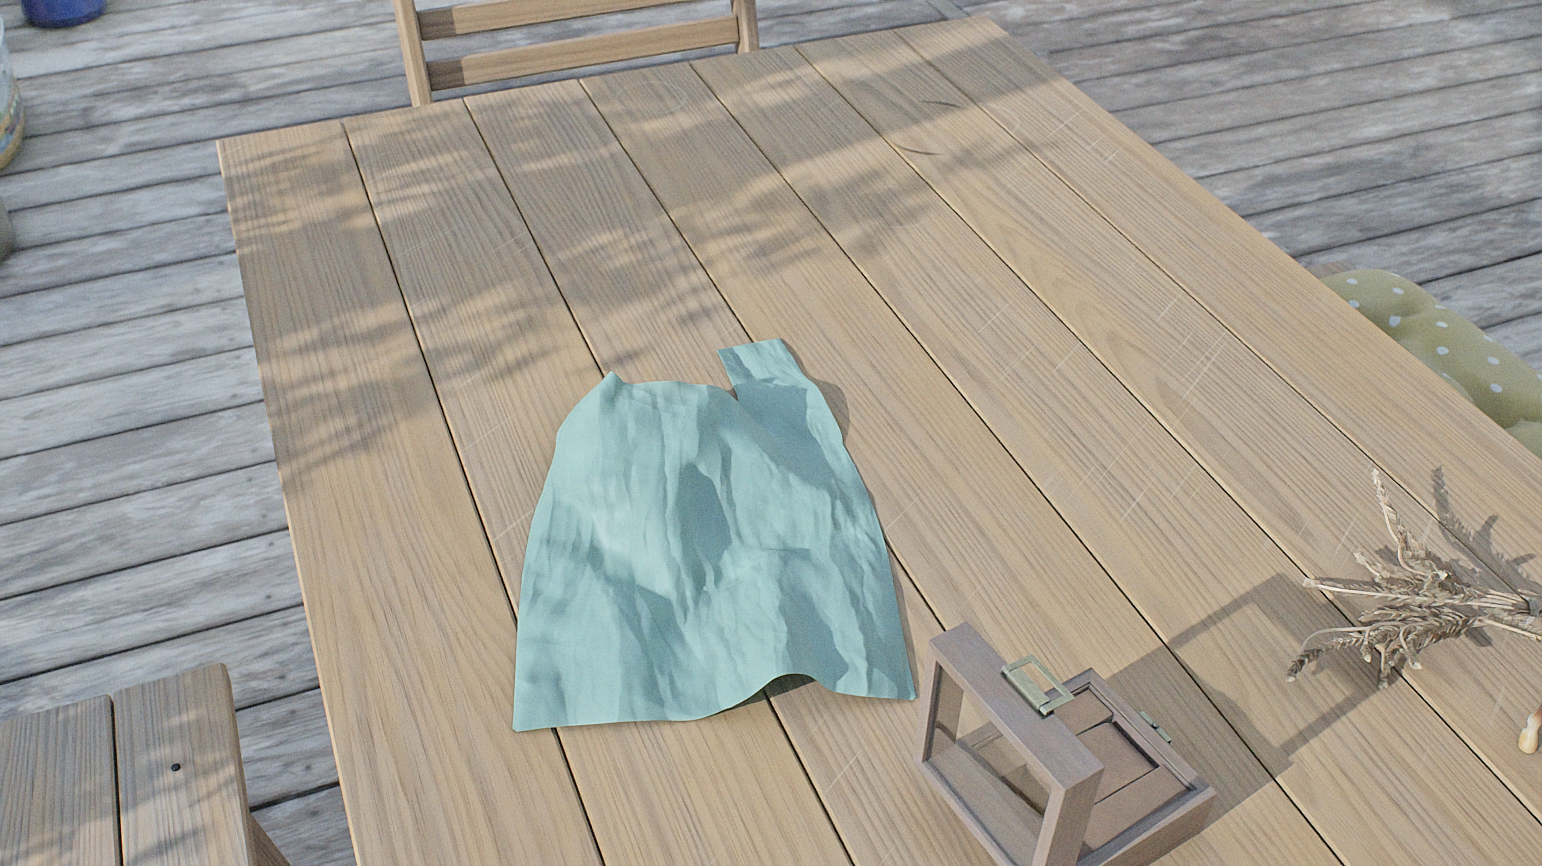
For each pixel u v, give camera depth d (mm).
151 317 2364
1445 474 993
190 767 1119
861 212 1259
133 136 2870
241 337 2324
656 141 1356
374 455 985
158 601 1855
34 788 1098
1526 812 766
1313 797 773
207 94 3027
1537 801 772
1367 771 788
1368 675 844
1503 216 2733
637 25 3347
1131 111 3045
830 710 816
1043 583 901
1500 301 2495
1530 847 748
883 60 1511
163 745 1135
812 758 789
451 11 1495
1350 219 2709
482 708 812
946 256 1205
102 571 1897
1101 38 3348
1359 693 833
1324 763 792
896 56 1520
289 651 1792
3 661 1765
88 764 1118
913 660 847
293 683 1751
